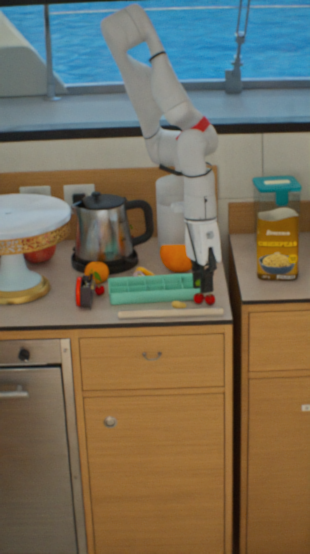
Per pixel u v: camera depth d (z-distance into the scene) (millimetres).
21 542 2636
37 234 2384
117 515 2605
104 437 2515
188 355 2429
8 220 2441
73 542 2635
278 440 2643
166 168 2664
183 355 2429
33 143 2809
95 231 2624
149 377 2451
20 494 2577
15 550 2646
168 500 2588
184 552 2653
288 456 2662
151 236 2719
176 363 2437
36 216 2461
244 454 2658
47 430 2503
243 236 2878
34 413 2485
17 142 2808
